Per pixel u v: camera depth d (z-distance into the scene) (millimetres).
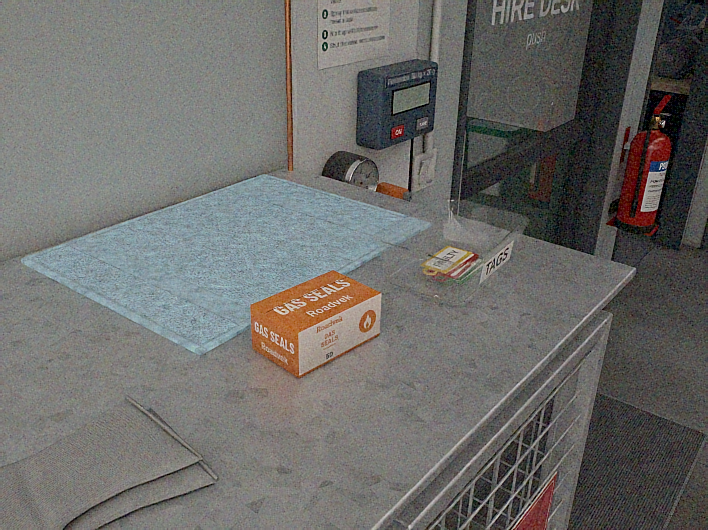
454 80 1577
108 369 650
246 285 796
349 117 1290
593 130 2610
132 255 859
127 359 666
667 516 2241
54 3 817
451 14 1488
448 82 1559
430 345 702
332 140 1270
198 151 1052
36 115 839
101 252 865
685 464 2461
